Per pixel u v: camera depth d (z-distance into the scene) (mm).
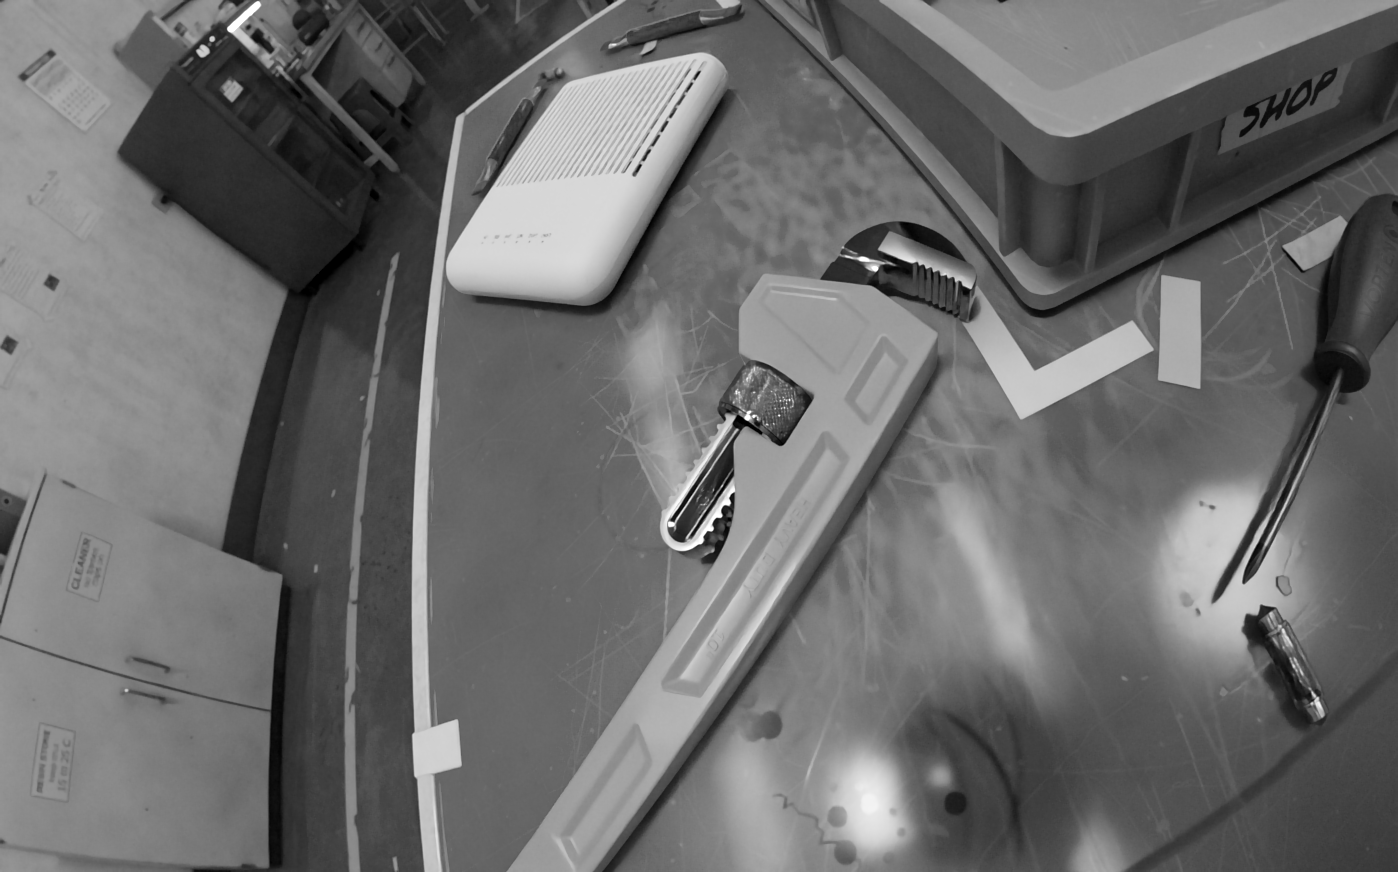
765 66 295
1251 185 135
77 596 1022
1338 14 79
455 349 313
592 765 158
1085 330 161
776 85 282
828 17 231
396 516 1602
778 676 165
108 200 1705
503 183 310
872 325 172
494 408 274
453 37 3949
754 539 162
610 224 247
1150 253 151
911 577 159
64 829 772
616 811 152
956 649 145
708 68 273
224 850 1127
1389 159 119
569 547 219
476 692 211
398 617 1431
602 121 288
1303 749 91
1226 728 104
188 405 1924
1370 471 102
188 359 1978
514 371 278
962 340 180
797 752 153
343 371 2179
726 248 246
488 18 3688
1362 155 125
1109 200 140
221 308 2217
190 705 1224
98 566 1104
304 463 2045
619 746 158
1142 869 101
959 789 131
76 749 881
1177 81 97
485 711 206
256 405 2262
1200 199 142
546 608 212
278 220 2343
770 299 190
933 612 152
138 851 916
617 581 203
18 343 1250
